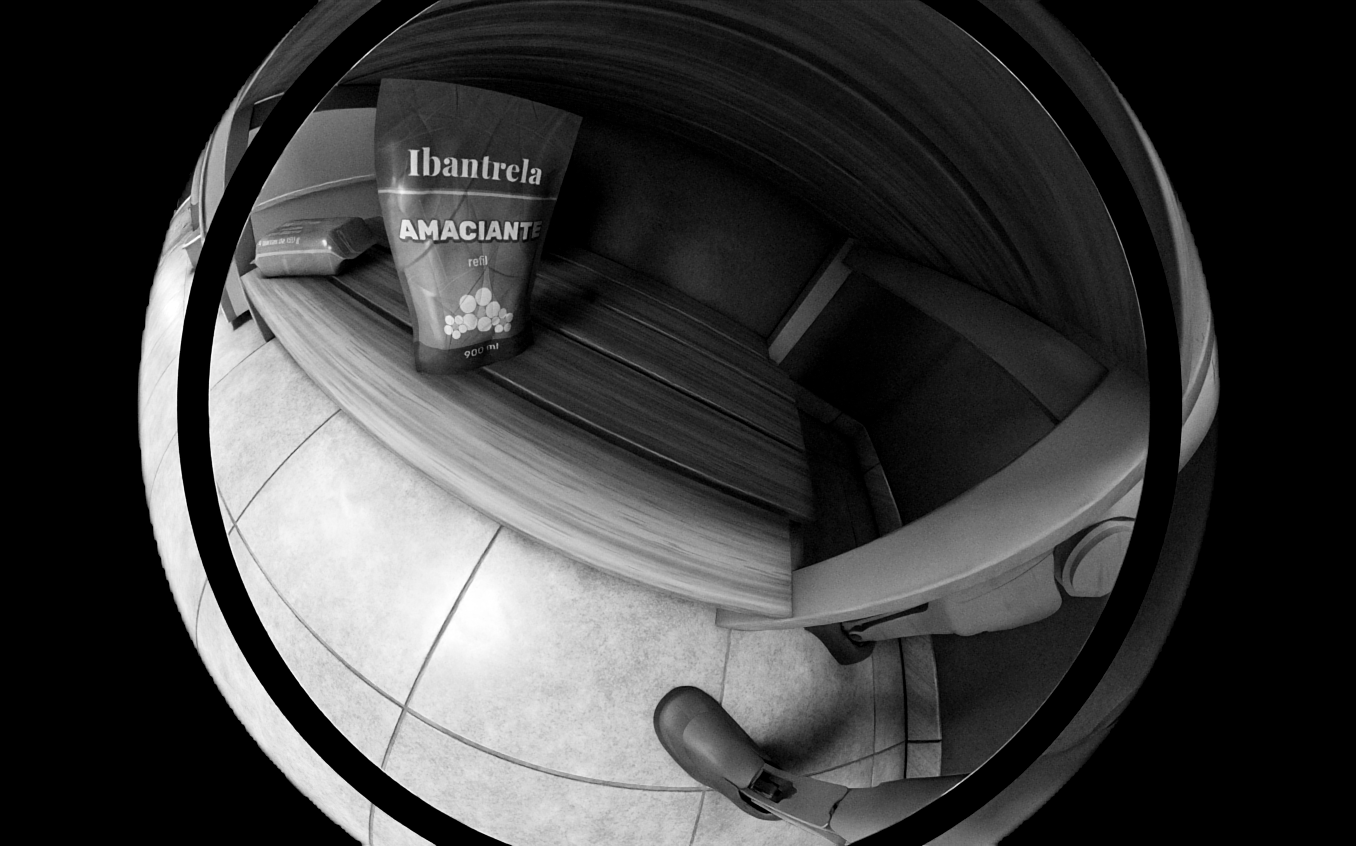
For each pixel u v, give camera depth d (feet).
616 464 0.685
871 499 1.789
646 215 1.555
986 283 0.397
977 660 0.560
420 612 0.481
